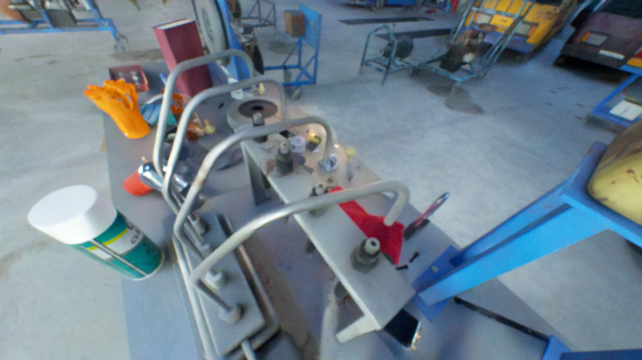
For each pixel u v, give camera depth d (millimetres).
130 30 3724
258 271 380
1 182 1409
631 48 3955
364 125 2340
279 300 352
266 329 235
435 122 2544
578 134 2705
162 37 607
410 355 326
